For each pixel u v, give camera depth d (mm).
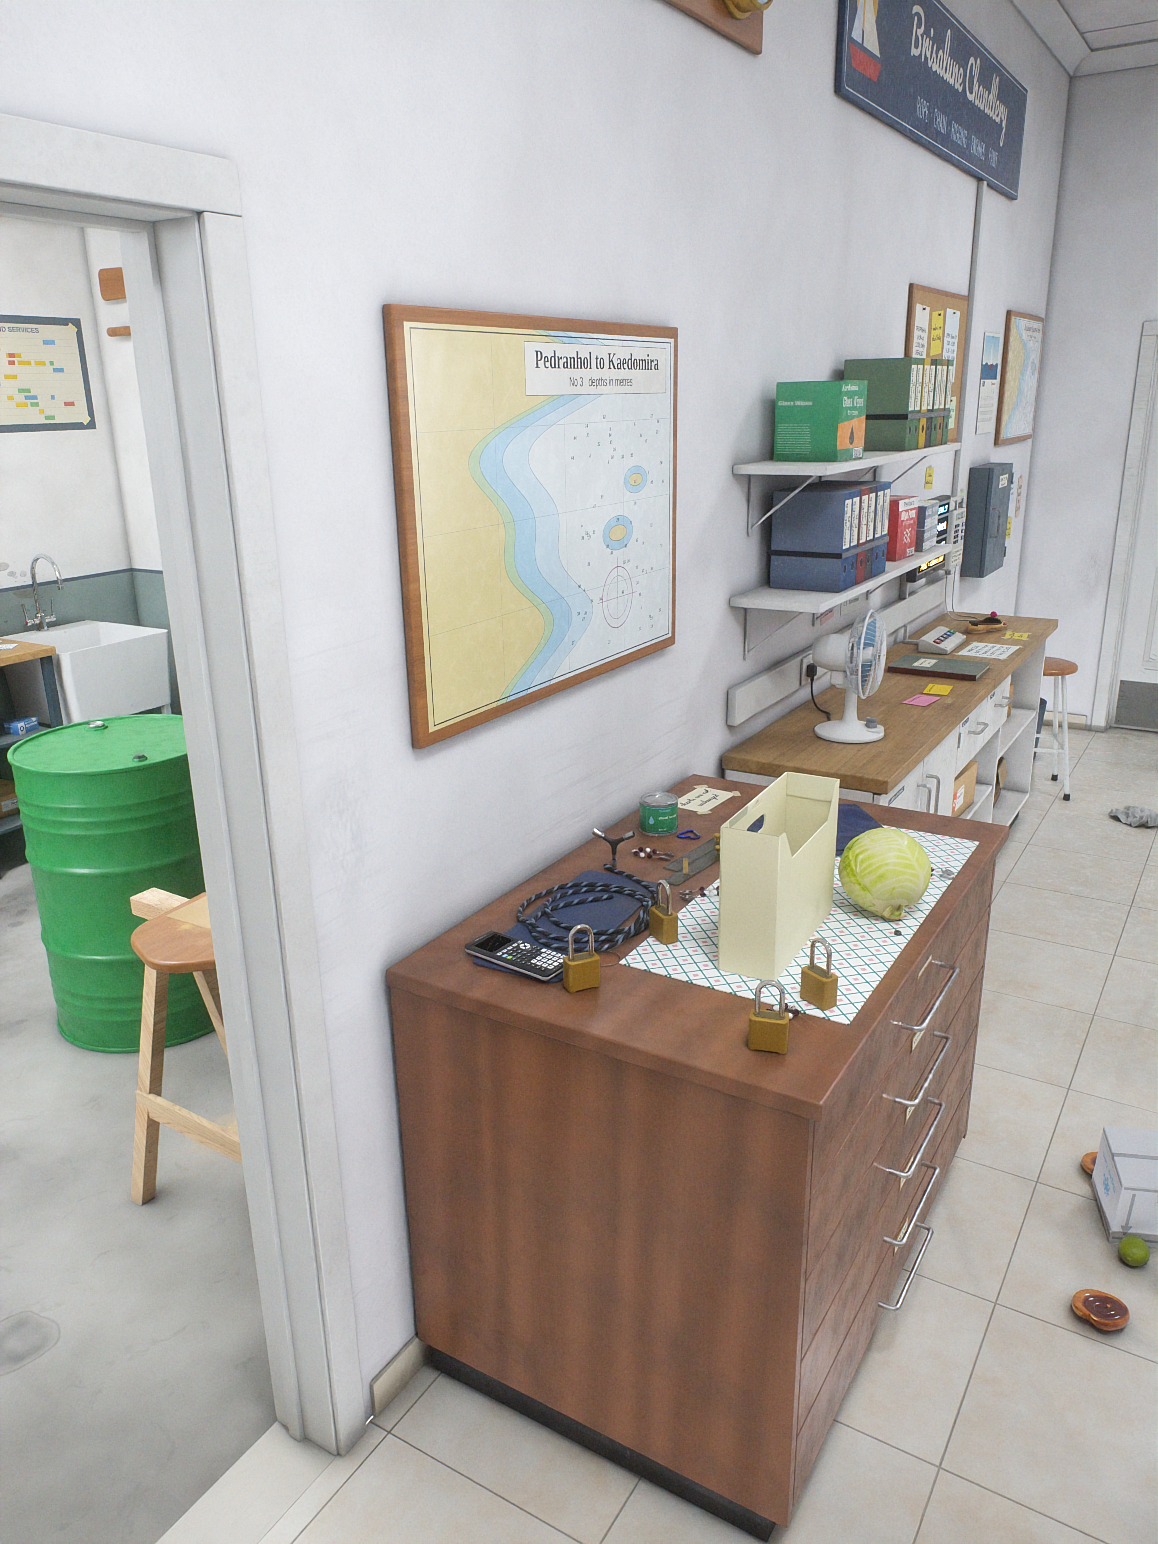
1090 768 5709
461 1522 1948
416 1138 2057
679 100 2392
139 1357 2301
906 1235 2146
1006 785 5071
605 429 2295
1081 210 5673
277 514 1613
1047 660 5280
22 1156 2927
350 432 1712
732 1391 1818
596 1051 1755
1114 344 5760
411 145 1731
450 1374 2237
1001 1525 1922
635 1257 1849
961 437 4715
